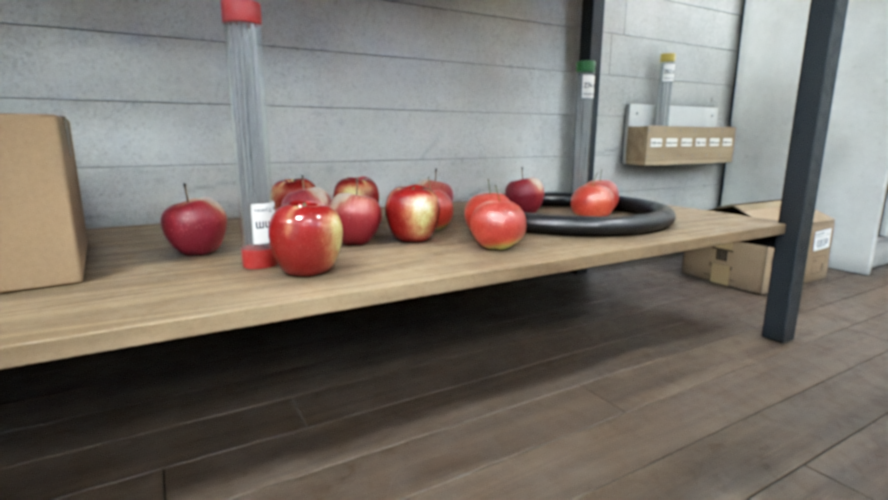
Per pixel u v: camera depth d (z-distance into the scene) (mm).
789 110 1489
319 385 756
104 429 642
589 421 666
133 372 794
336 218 543
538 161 1298
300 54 959
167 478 552
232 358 847
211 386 753
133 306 452
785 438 630
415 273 563
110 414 676
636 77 1418
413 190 697
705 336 948
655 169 1530
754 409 696
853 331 975
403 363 830
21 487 537
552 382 769
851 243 1389
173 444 612
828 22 803
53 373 790
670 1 1429
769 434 638
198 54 876
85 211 837
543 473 563
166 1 839
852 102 1354
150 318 423
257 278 541
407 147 1106
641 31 1393
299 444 613
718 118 1636
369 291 507
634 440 625
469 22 1125
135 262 605
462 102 1154
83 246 591
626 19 1357
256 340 919
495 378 781
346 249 677
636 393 738
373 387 752
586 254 656
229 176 938
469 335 947
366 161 1066
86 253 629
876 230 1341
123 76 828
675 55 1389
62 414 676
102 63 811
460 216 952
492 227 649
